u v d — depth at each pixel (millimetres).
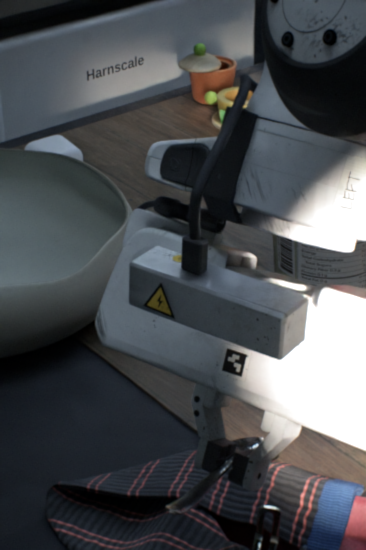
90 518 806
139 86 1551
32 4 1380
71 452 876
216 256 647
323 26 471
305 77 483
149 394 932
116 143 1334
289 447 872
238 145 613
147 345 667
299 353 620
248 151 614
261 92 618
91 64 1488
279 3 491
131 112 1409
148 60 1543
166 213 678
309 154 594
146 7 1510
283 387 624
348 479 840
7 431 898
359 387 603
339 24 467
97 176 1092
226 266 659
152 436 890
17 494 837
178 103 1430
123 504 817
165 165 646
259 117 614
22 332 926
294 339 567
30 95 1450
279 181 599
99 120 1398
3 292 915
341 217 599
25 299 918
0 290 915
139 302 600
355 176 597
